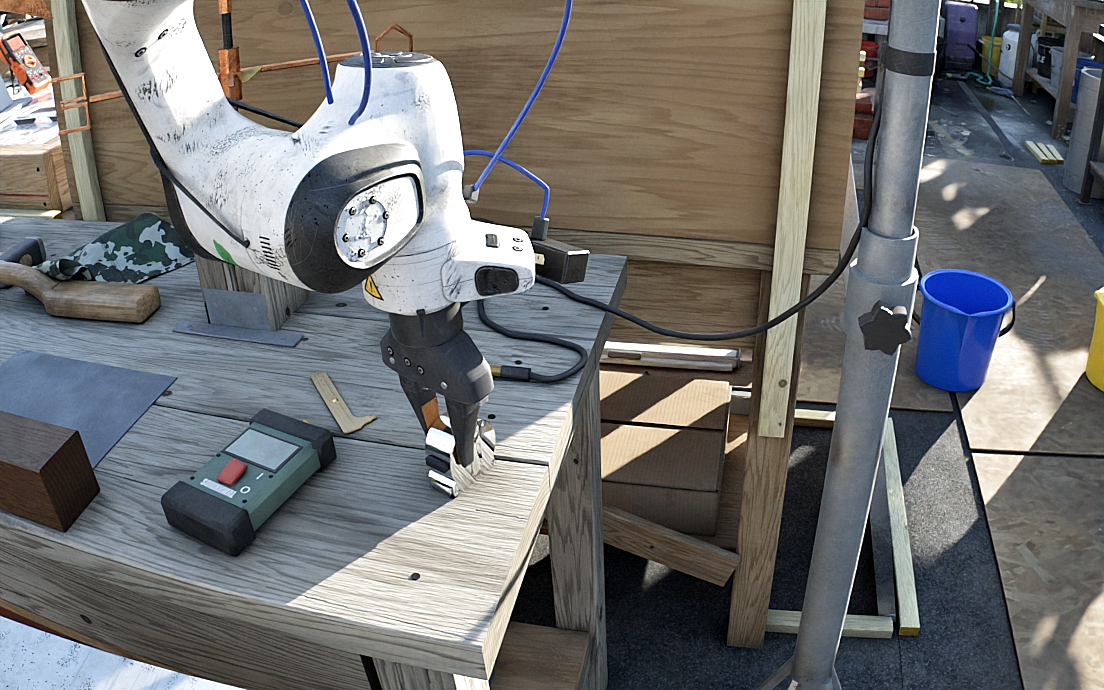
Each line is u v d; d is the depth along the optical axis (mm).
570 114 1181
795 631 1667
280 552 647
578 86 1162
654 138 1186
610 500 1618
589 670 1436
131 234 1090
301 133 511
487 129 1202
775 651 1629
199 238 535
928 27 665
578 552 1305
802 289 1281
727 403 1837
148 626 676
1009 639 1644
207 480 667
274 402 831
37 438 627
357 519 693
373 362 910
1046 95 5894
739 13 1098
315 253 492
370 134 523
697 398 1842
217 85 518
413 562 656
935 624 1690
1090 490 2056
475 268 619
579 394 906
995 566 1839
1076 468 2138
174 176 516
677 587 1779
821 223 1217
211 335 933
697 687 1545
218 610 615
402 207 537
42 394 797
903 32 670
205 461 738
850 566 919
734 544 1619
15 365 840
